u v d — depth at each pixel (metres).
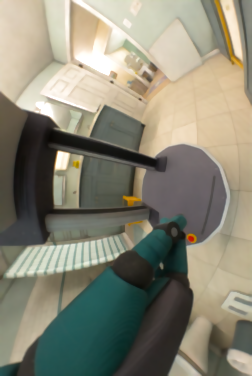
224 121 0.455
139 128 1.243
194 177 0.336
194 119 0.644
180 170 0.391
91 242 0.836
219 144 0.484
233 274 0.240
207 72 0.535
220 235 0.392
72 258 0.401
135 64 1.800
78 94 0.558
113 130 0.925
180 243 0.054
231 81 0.368
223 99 0.445
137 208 0.469
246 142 0.355
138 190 1.170
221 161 0.469
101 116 0.747
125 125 1.052
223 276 0.273
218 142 0.489
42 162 0.095
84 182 0.691
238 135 0.390
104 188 0.892
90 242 0.824
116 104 1.126
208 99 0.545
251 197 0.317
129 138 1.136
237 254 0.281
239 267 0.238
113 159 0.316
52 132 0.106
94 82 0.662
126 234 1.438
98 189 0.829
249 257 0.227
